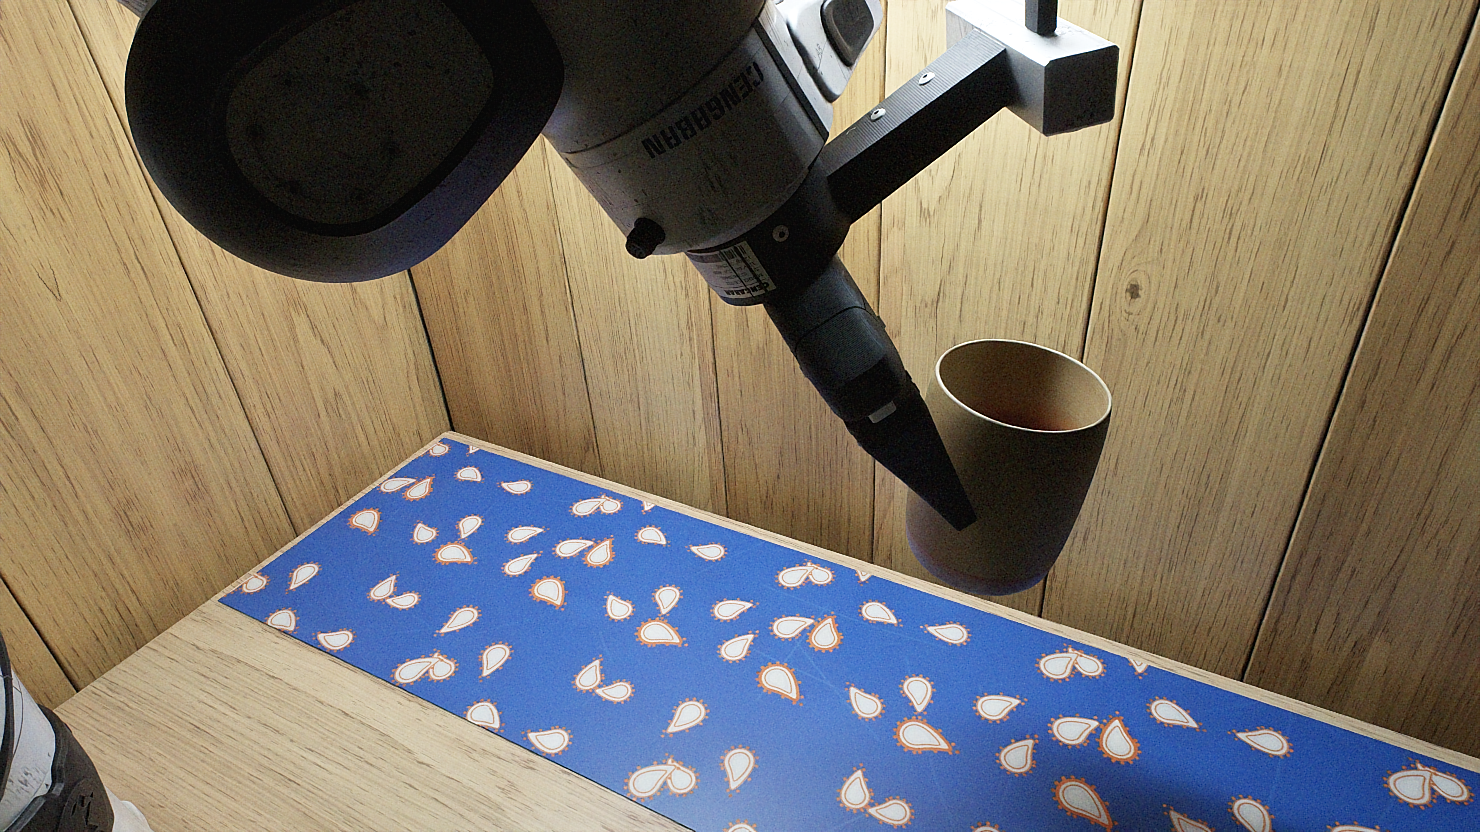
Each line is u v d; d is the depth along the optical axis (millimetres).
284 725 616
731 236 325
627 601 692
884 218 597
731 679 626
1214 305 526
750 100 291
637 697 618
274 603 710
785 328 338
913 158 341
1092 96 306
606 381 804
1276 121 468
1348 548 561
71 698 646
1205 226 508
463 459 855
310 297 773
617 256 724
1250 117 472
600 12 267
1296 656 615
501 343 846
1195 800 538
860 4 345
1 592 624
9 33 560
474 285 823
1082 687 607
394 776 579
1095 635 646
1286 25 446
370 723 614
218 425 728
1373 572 561
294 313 764
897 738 581
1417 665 578
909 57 538
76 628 671
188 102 236
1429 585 549
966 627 655
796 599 685
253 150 243
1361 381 510
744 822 539
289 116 241
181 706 635
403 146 252
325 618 694
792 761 571
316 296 778
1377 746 563
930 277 603
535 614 686
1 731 401
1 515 613
